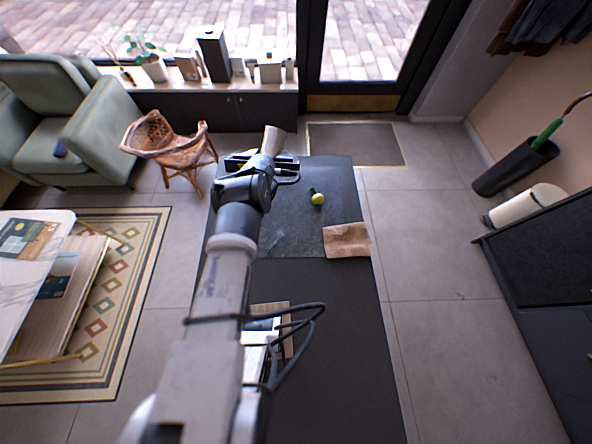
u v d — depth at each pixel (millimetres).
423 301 1347
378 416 476
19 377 1122
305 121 2132
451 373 1172
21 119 1379
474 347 1233
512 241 1256
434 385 1145
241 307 198
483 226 1609
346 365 520
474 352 1221
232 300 188
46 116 1456
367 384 503
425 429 1061
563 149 1364
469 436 1052
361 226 678
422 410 1095
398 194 1733
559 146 1384
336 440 456
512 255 1257
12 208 1602
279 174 406
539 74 1488
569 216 997
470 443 1040
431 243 1535
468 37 1509
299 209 723
